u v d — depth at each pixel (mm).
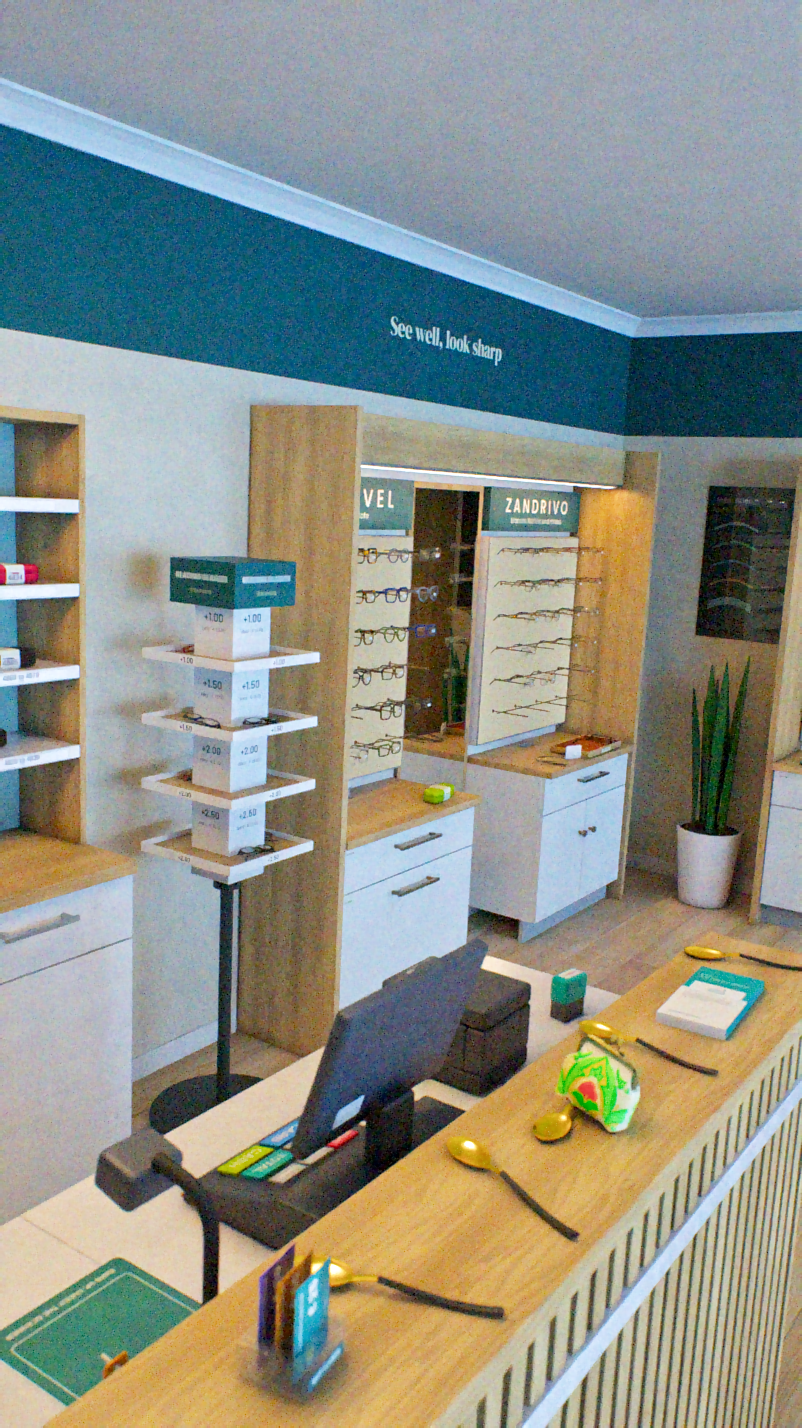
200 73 2589
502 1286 1091
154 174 3158
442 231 3985
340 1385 960
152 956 3608
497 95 2633
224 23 2305
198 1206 1118
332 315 3857
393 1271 1105
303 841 3351
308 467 3499
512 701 5110
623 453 5198
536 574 5119
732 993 1746
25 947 2654
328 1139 1386
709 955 1931
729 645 5602
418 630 4210
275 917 3811
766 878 5233
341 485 3438
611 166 3133
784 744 5229
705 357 5493
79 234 3005
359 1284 1084
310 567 3543
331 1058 1305
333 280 3836
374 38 2342
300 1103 1725
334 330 3877
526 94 2617
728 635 5595
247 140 3065
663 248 4074
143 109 2855
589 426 5461
